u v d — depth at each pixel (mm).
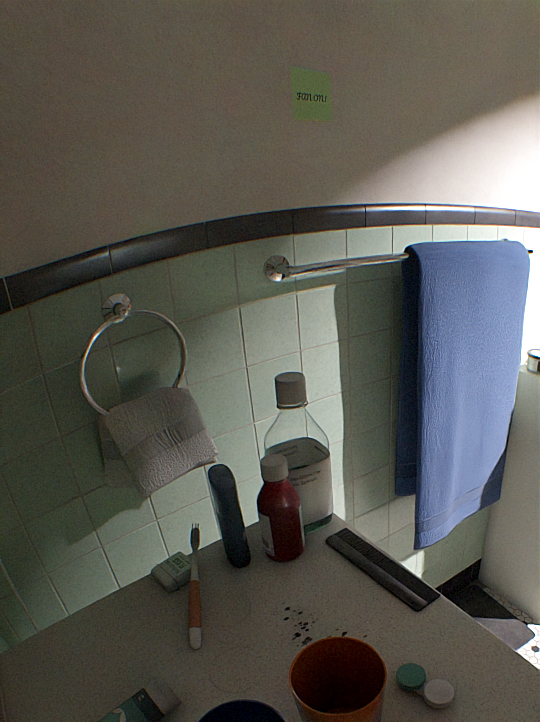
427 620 583
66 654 542
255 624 581
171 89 477
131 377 698
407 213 828
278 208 684
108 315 610
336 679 466
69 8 414
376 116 659
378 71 611
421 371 964
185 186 568
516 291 998
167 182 547
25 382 583
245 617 589
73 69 426
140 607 601
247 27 492
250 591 621
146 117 478
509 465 1467
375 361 1000
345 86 597
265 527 623
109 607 600
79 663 533
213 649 553
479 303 951
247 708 390
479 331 999
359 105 630
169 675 525
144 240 581
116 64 441
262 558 666
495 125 804
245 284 732
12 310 514
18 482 653
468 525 1590
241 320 767
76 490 732
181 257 637
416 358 992
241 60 503
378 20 575
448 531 1303
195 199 592
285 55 528
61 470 697
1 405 573
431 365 960
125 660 539
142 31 443
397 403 1106
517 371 1154
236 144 567
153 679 521
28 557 724
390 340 993
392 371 1044
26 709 479
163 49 457
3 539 676
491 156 852
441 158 791
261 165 615
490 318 998
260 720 399
